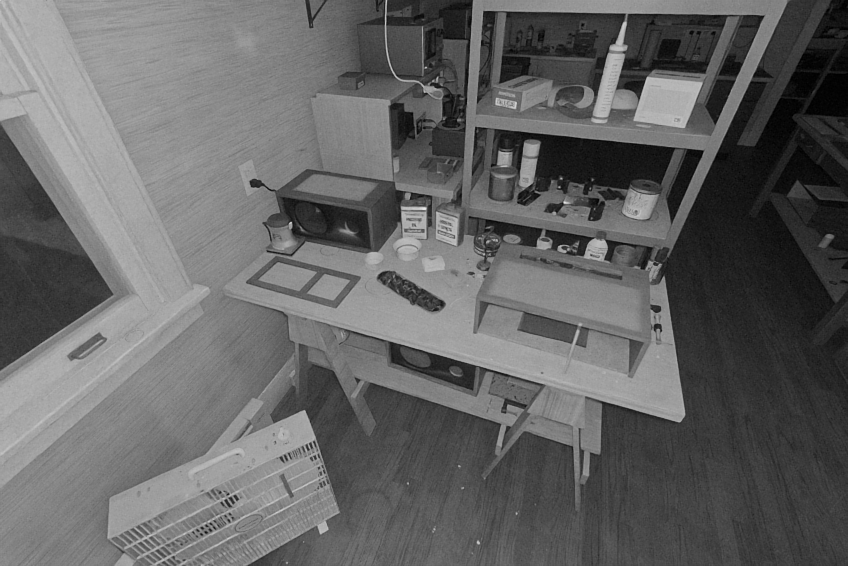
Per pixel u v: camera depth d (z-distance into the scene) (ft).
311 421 6.110
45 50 2.762
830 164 7.846
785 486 5.300
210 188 4.328
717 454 5.639
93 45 3.062
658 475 5.420
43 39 2.741
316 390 6.546
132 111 3.419
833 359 6.846
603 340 3.835
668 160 13.566
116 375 3.731
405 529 4.946
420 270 4.804
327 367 5.699
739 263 9.056
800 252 9.350
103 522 3.999
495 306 4.226
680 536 4.859
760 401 6.291
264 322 5.680
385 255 5.056
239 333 5.243
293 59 5.108
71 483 3.617
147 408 4.182
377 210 4.824
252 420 5.479
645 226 4.888
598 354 3.702
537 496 5.225
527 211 5.215
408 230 5.226
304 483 4.290
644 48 13.892
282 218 4.887
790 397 6.343
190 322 4.394
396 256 5.036
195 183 4.141
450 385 5.339
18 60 2.812
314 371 6.847
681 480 5.367
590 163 13.478
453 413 6.183
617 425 5.995
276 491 4.405
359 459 5.637
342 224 4.987
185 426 4.720
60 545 3.650
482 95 9.314
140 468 4.264
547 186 5.596
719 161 13.430
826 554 4.713
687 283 8.536
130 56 3.317
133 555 3.580
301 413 4.164
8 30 2.645
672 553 4.724
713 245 9.622
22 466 3.176
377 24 5.794
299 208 5.454
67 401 3.236
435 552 4.753
